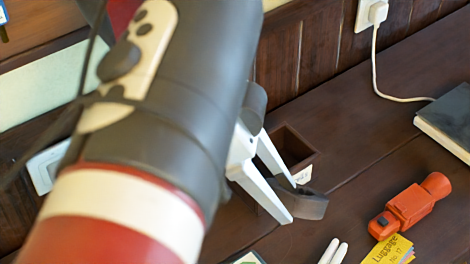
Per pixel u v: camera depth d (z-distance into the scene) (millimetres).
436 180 1017
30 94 845
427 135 1152
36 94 851
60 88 871
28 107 856
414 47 1342
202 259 966
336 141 1144
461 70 1285
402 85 1253
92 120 329
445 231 997
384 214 986
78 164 313
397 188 1063
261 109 636
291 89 1233
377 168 1096
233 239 992
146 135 314
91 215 288
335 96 1232
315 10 1115
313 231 1001
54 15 771
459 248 974
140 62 348
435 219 1015
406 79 1267
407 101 1215
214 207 339
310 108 1208
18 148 873
